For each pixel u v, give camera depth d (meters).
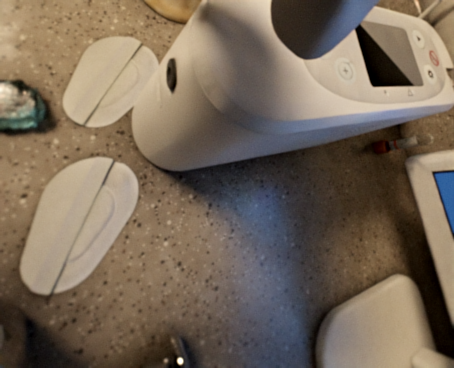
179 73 0.127
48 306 0.170
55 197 0.187
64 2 0.230
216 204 0.244
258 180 0.272
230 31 0.121
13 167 0.182
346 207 0.321
